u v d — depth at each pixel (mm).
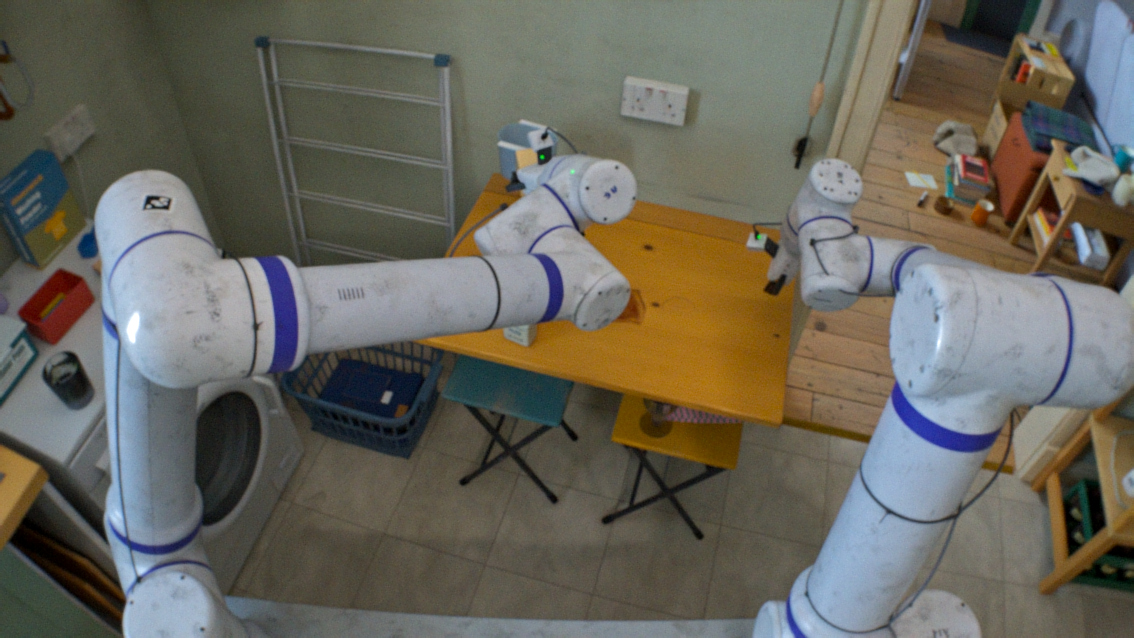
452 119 1822
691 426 1743
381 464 2166
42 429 1204
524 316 966
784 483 2149
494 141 1838
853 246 1189
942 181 3243
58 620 1183
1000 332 611
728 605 1889
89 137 1719
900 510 754
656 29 1498
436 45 1674
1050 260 2610
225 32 1794
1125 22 2798
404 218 2129
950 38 4412
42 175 1423
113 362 810
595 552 1994
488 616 1860
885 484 759
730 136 1637
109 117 1773
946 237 2959
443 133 1820
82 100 1656
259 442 1816
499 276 927
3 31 1340
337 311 778
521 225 1109
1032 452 2082
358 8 1649
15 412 1225
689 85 1573
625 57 1568
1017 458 2181
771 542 2017
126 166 1894
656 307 1593
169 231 714
